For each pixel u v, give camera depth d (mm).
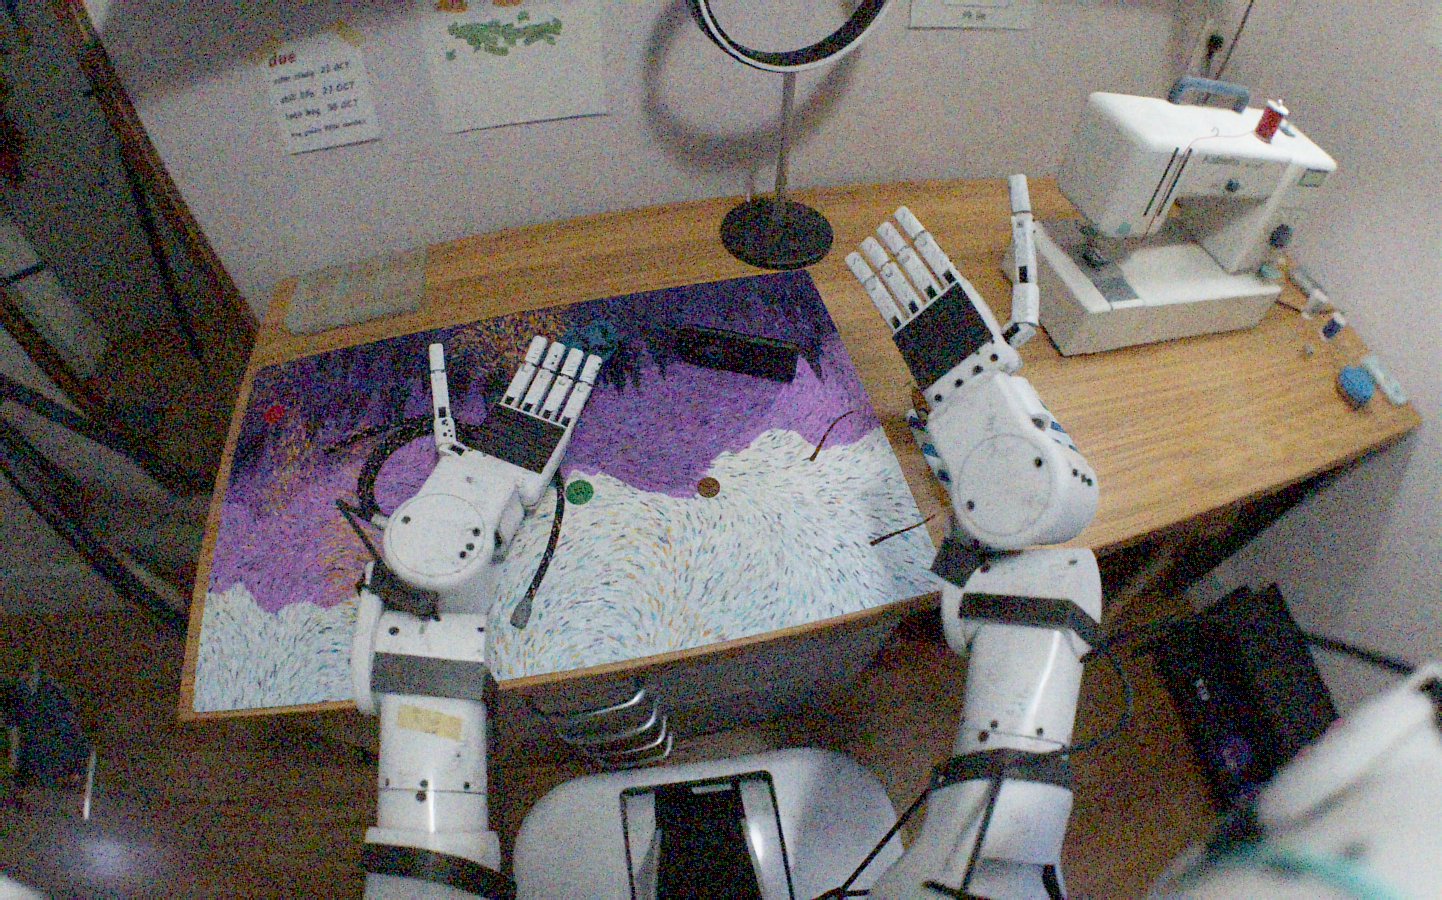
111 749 1016
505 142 760
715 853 603
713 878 540
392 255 818
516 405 601
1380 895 56
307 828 993
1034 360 708
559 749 955
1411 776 92
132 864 875
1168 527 589
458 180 786
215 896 877
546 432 573
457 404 661
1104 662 1215
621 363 695
